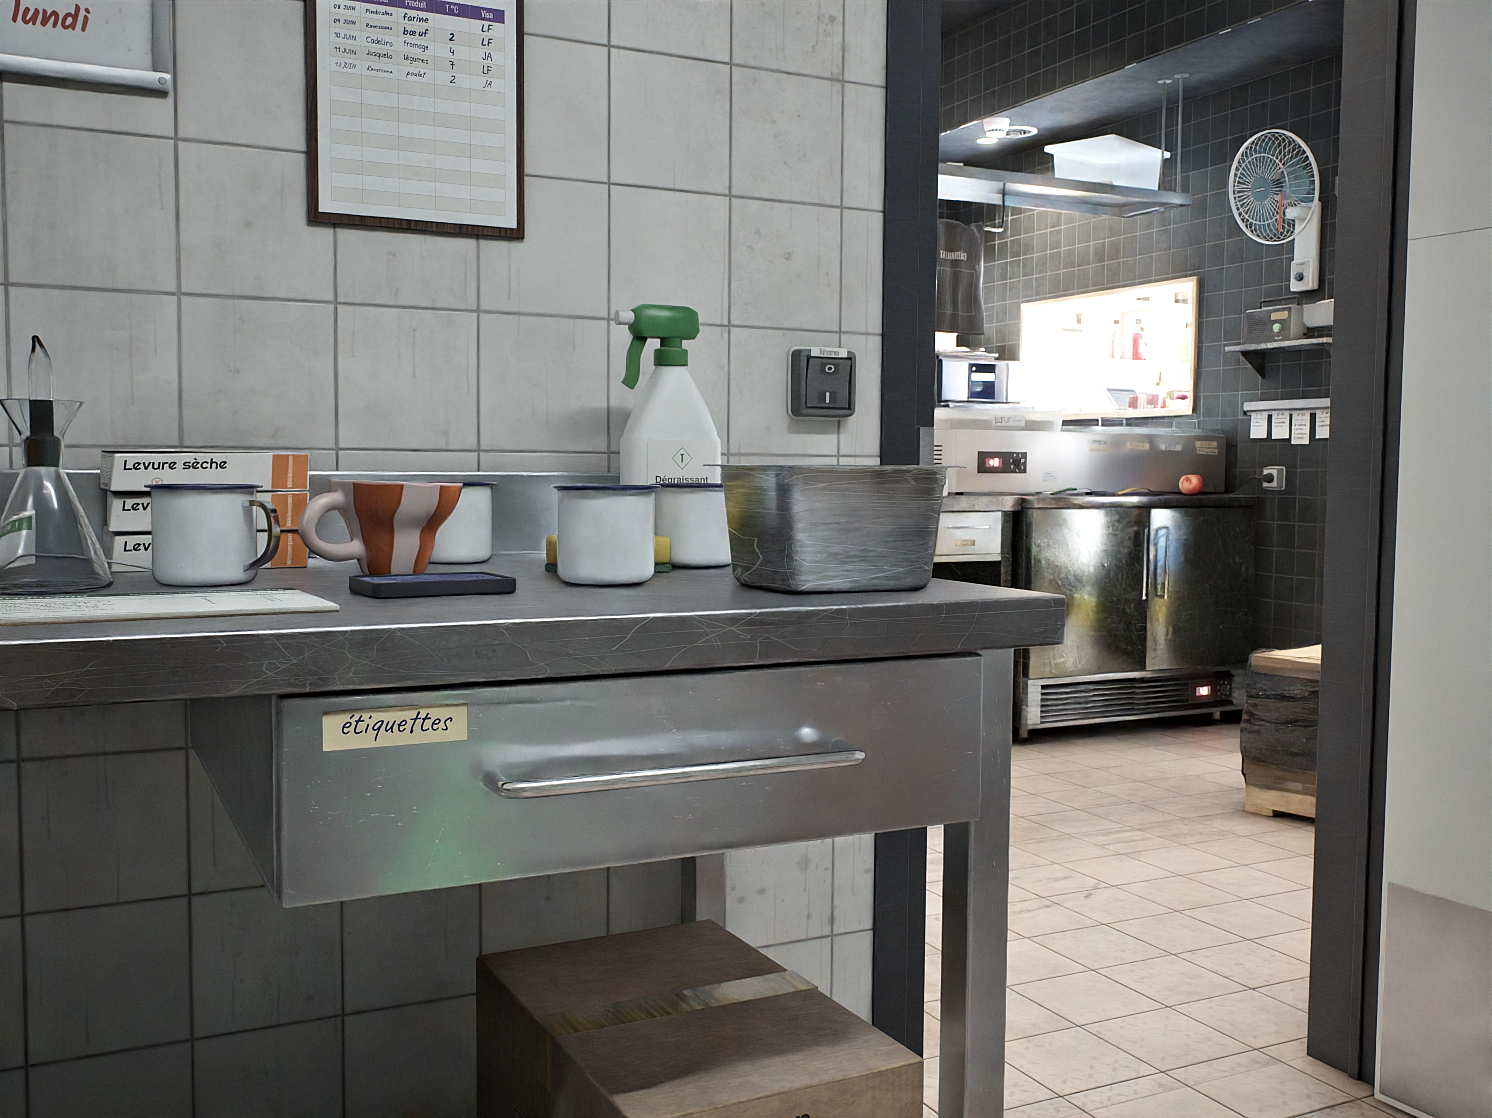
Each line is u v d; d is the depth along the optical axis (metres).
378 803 0.881
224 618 0.886
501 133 1.525
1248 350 5.335
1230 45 5.020
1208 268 5.699
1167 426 5.926
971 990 1.131
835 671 1.023
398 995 1.543
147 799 1.416
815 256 1.715
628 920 1.661
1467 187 2.054
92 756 1.392
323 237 1.457
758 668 0.996
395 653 0.867
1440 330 2.097
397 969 1.541
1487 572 2.043
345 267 1.469
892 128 1.744
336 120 1.448
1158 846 3.739
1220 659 5.443
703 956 1.390
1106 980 2.756
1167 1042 2.460
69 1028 1.397
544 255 1.564
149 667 0.805
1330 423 2.335
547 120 1.555
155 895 1.425
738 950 1.408
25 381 1.344
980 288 4.994
